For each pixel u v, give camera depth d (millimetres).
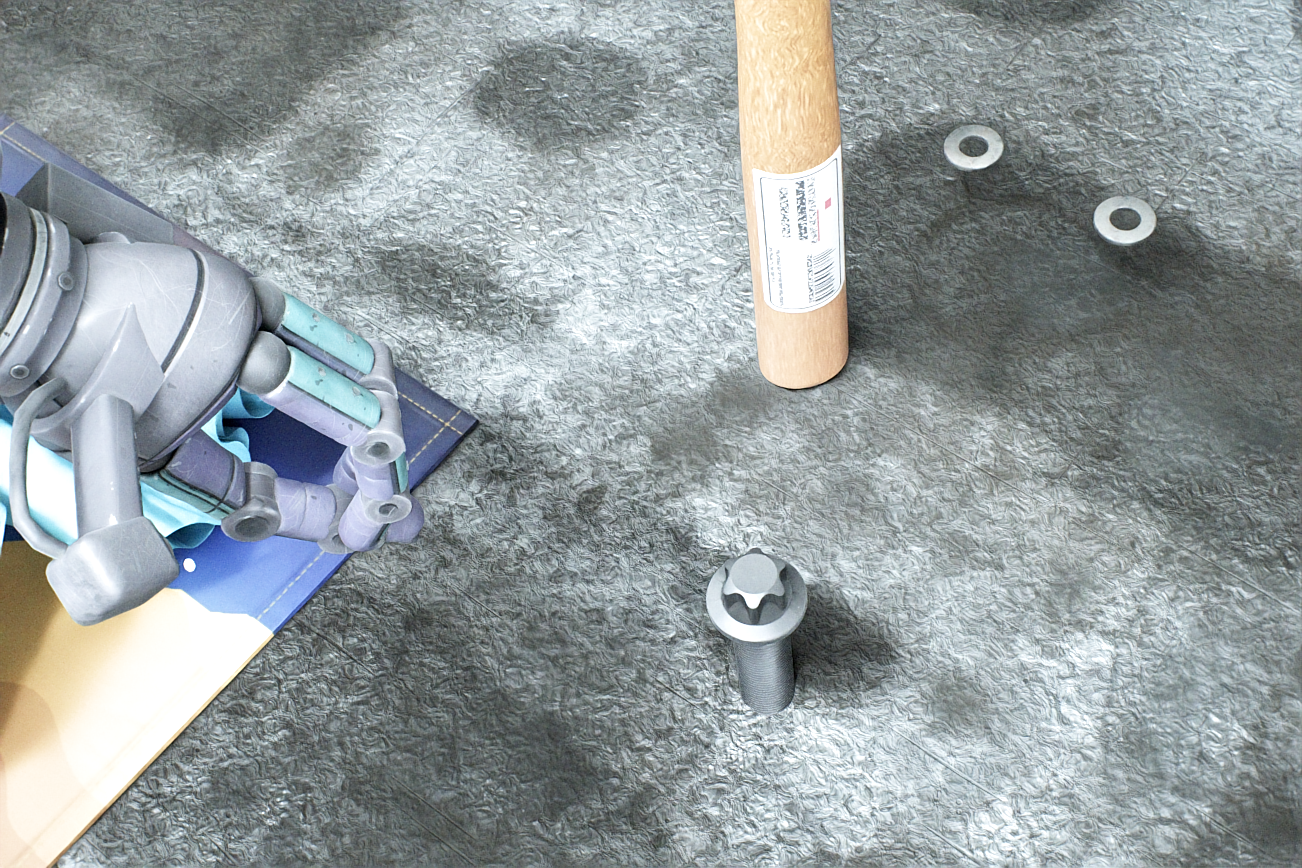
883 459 564
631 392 590
